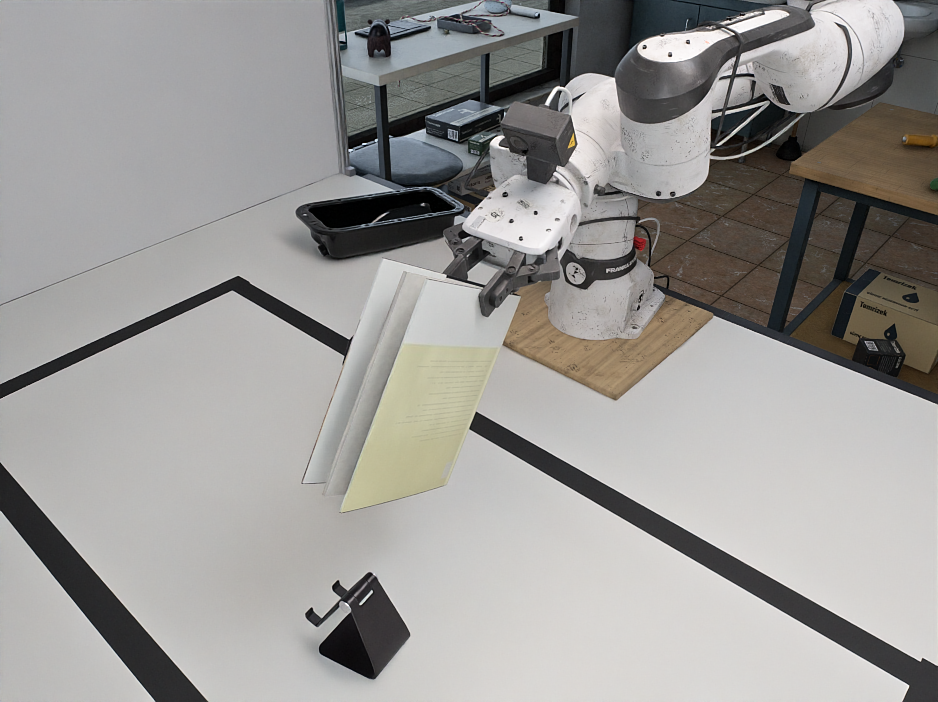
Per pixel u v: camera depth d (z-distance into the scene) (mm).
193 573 921
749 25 837
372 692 800
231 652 836
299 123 1748
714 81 807
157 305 1403
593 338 1294
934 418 1153
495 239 811
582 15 4072
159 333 1331
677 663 827
